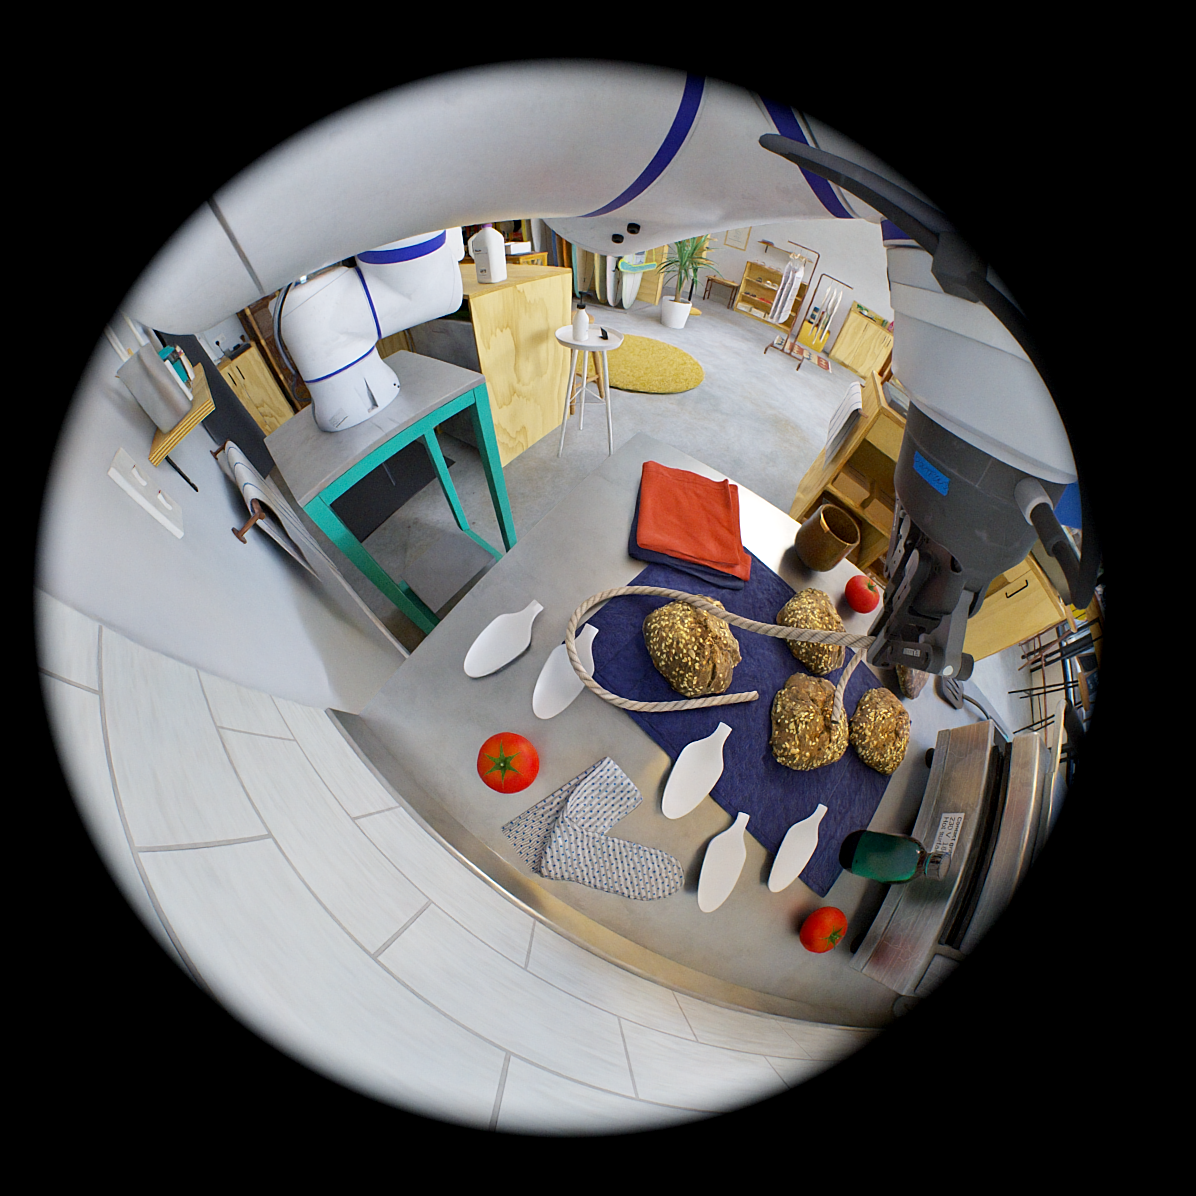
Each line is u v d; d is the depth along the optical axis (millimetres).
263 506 641
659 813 279
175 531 184
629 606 374
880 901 192
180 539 195
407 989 66
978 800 143
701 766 294
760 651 350
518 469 1724
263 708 169
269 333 1371
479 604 377
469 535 1338
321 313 310
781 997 153
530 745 280
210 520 306
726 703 318
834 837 245
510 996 92
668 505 428
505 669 344
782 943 194
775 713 309
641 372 2239
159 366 136
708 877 236
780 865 237
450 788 287
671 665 318
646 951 203
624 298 2950
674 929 219
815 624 324
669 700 327
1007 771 125
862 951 144
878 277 1911
